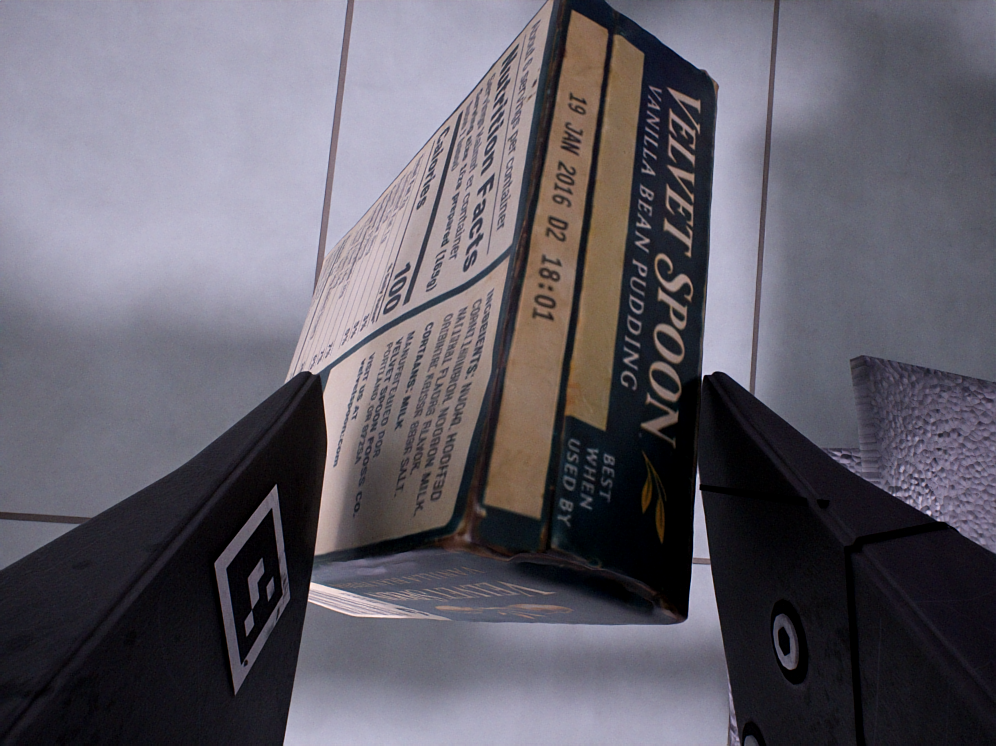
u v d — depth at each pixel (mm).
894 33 446
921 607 52
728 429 86
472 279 98
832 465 72
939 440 191
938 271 440
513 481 75
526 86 104
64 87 351
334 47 378
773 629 73
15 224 342
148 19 361
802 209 425
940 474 190
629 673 385
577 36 103
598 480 80
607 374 85
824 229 427
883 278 432
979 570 56
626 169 98
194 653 63
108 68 355
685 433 92
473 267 99
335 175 373
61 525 337
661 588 82
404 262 121
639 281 93
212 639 66
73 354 343
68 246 346
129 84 357
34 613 52
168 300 353
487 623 372
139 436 346
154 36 361
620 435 84
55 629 50
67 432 340
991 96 457
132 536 61
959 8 457
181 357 353
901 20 448
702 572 397
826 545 63
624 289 91
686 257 101
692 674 392
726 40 423
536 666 376
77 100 352
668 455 88
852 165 434
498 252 93
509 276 86
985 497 189
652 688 387
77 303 345
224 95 365
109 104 354
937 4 454
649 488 85
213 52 366
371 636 361
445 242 111
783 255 420
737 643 85
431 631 367
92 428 343
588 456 80
